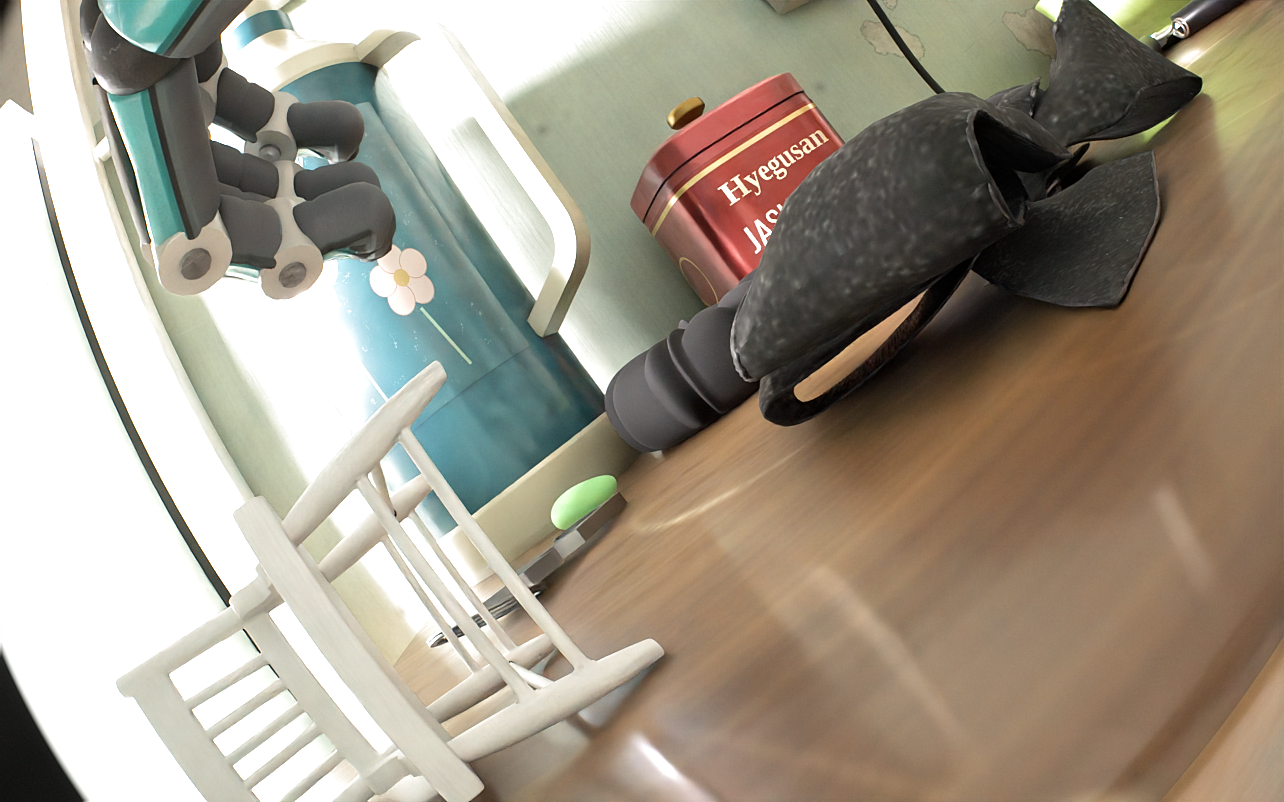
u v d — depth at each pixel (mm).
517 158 328
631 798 57
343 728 91
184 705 80
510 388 312
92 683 345
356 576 407
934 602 59
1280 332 51
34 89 364
